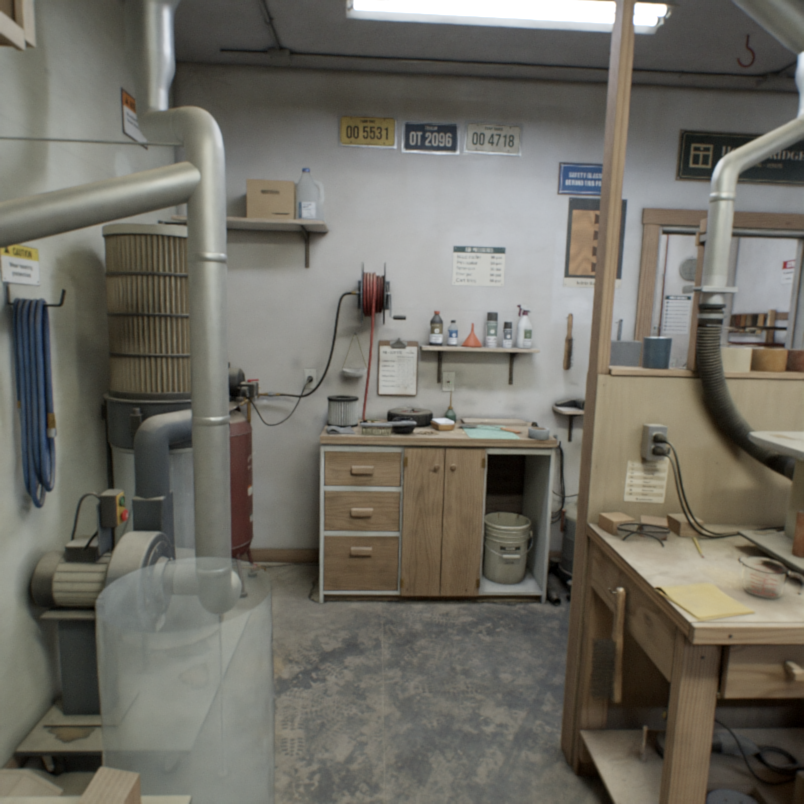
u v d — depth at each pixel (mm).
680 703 1313
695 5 2466
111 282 2132
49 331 1840
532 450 3021
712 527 1851
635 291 3448
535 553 3285
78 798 1255
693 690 1310
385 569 3078
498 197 3336
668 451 1843
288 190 3050
